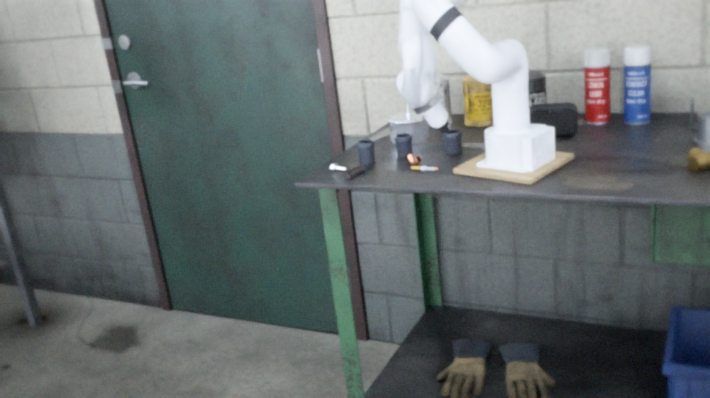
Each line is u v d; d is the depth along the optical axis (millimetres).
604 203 2135
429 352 2207
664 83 1948
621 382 1953
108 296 3300
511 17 2068
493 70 1492
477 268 2396
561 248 2238
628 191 1439
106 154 2994
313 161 2542
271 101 2535
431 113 1760
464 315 2396
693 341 1911
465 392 1971
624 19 1937
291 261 2742
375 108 2363
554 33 2031
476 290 2426
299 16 2372
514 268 2335
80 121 2997
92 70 2868
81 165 3090
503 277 2364
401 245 2502
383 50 2281
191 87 2673
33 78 3035
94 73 2869
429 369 2120
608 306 2234
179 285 3063
